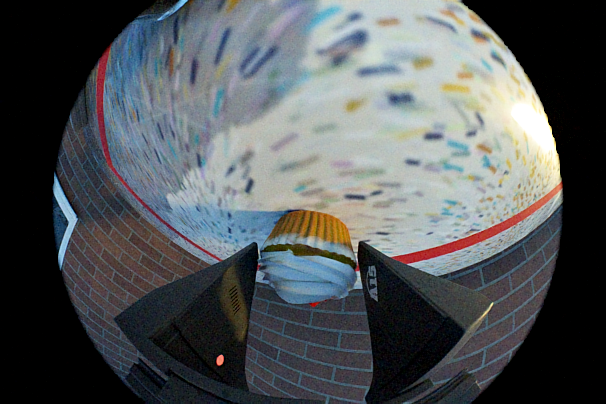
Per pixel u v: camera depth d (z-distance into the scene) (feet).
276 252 0.236
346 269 0.228
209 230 0.499
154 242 1.605
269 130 0.174
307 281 0.202
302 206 0.287
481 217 0.204
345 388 0.595
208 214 0.391
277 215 0.326
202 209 0.375
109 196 0.830
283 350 1.206
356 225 0.309
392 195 0.226
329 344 1.068
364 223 0.300
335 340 1.075
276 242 0.243
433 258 0.417
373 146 0.169
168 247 1.840
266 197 0.283
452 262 0.453
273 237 0.263
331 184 0.232
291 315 1.535
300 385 0.765
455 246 0.331
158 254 1.615
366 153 0.179
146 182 0.324
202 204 0.352
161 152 0.213
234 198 0.303
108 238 0.722
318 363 0.938
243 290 0.201
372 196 0.237
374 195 0.234
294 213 0.292
